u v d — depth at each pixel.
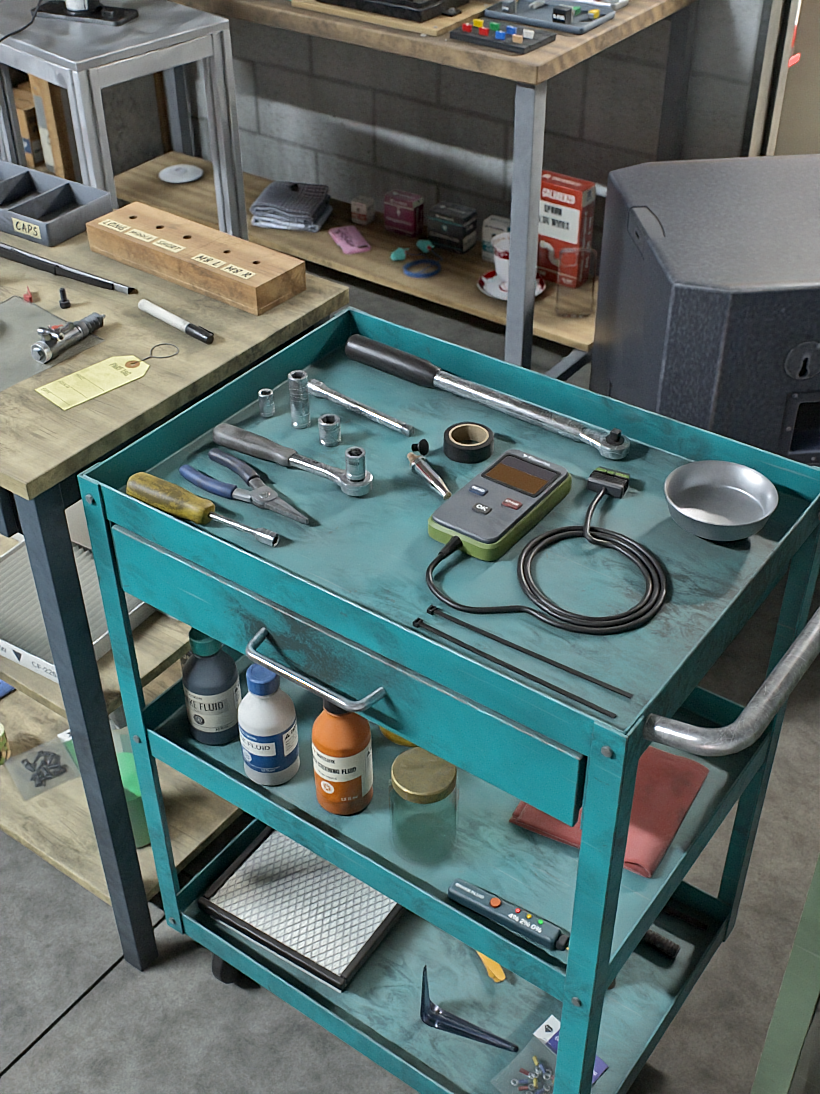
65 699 1.537
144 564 1.317
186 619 1.323
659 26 2.808
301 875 1.774
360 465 1.322
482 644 1.164
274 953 1.716
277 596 1.210
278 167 3.686
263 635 1.238
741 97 2.779
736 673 2.314
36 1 2.435
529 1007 1.652
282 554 1.269
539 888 1.376
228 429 1.408
